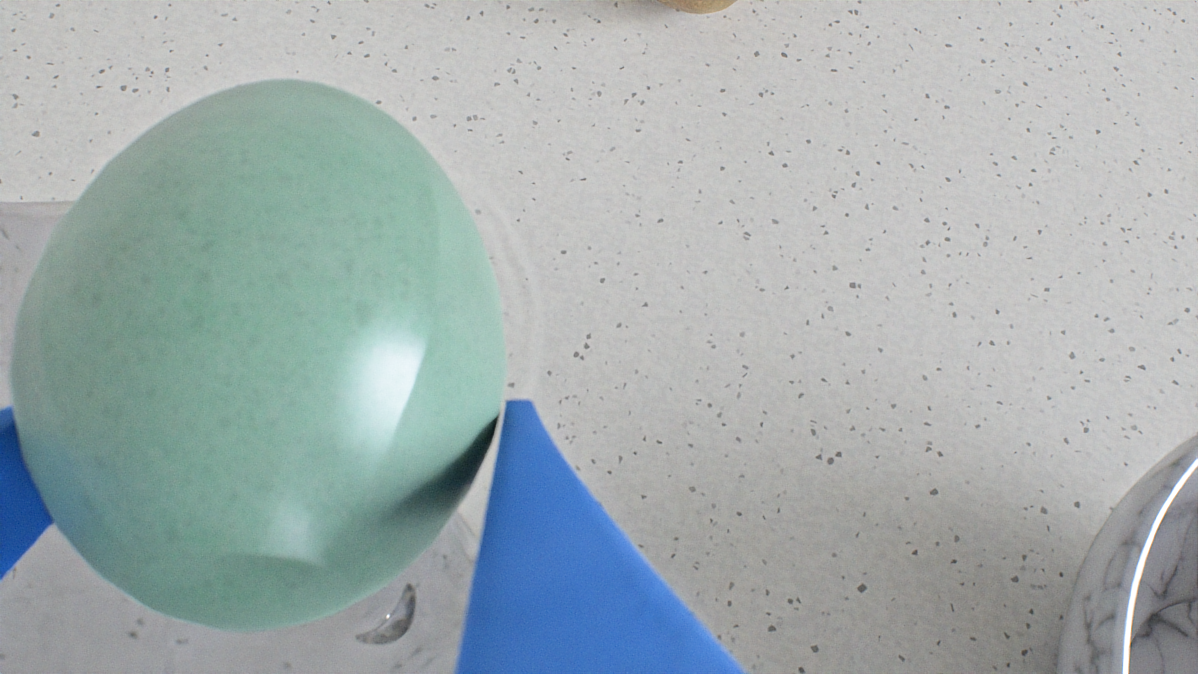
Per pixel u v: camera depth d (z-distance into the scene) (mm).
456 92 256
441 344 103
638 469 223
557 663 69
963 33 278
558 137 254
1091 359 243
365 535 99
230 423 90
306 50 257
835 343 239
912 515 224
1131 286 252
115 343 91
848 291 244
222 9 259
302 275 94
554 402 227
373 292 98
